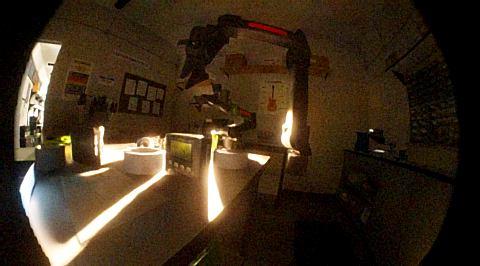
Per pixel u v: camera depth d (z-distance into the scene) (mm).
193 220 140
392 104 945
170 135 269
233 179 308
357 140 1605
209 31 328
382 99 1174
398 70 621
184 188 226
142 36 1717
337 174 1832
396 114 880
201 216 152
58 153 111
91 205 92
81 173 148
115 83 1541
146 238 90
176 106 2909
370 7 562
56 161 103
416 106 439
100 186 142
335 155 1851
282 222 1349
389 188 590
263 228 1244
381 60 991
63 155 132
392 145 933
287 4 1248
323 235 1017
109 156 310
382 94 1157
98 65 1139
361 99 1642
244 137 2374
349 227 1036
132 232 90
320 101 1921
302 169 353
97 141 207
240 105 2389
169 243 94
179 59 2832
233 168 391
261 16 1629
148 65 2083
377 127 1353
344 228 1046
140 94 2072
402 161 521
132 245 74
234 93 2423
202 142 222
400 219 335
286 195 2115
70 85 765
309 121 1998
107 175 189
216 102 633
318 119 1945
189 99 2775
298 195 2059
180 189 219
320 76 1887
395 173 554
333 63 1786
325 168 1910
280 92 2143
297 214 1507
